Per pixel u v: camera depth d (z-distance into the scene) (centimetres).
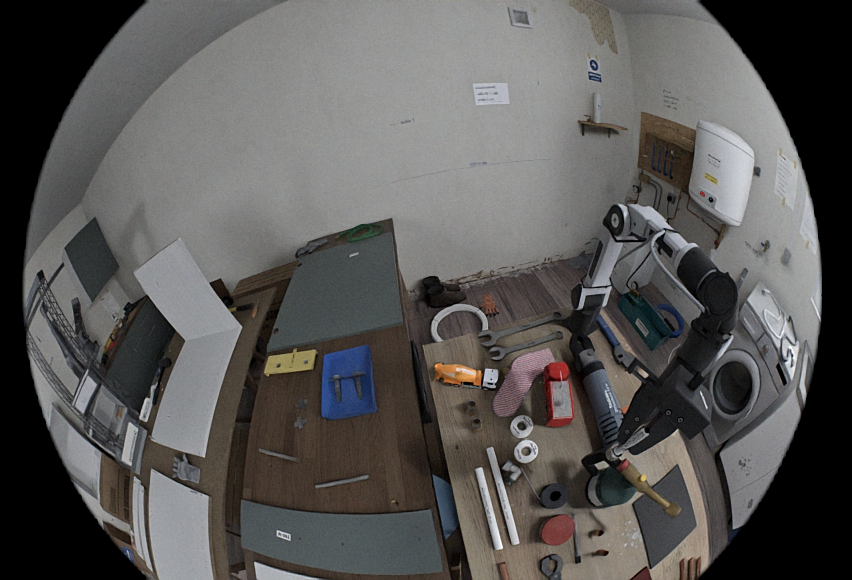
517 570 23.8
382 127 130.8
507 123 136.6
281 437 62.6
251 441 61.1
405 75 110.8
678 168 104.4
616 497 24.2
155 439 55.2
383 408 67.9
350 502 47.0
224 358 92.3
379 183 154.2
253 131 112.8
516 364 61.7
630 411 21.3
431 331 180.8
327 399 71.2
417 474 51.9
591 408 47.6
